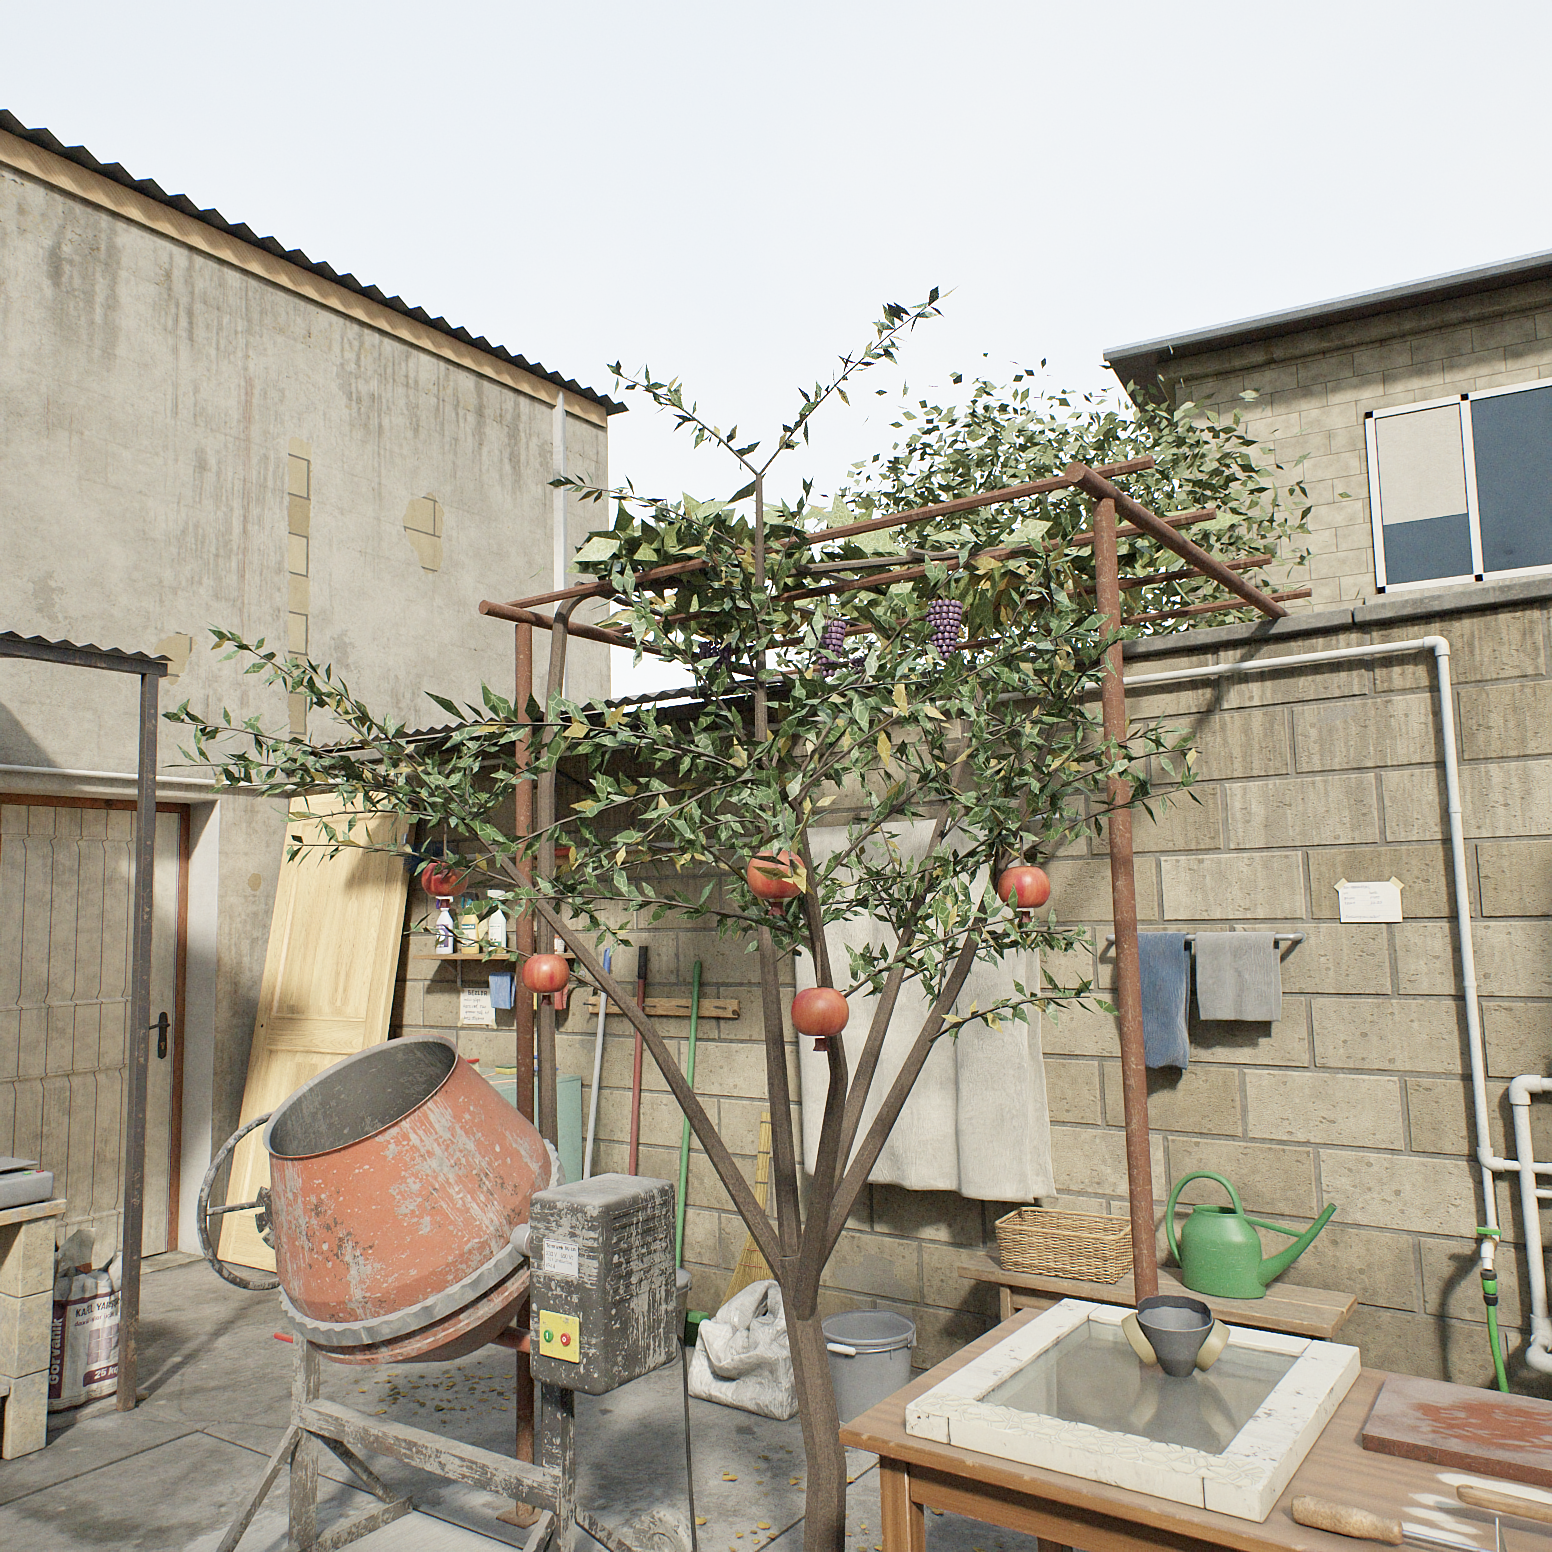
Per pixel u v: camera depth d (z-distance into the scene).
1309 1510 1.443
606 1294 2.375
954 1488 1.687
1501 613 3.281
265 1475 2.906
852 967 1.952
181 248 6.007
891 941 3.987
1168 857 3.725
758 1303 3.971
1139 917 3.759
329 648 6.484
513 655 7.529
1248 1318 3.196
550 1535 2.513
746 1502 3.199
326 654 6.467
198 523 5.956
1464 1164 3.240
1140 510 2.606
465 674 7.212
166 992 5.893
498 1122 2.723
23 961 5.406
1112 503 2.466
